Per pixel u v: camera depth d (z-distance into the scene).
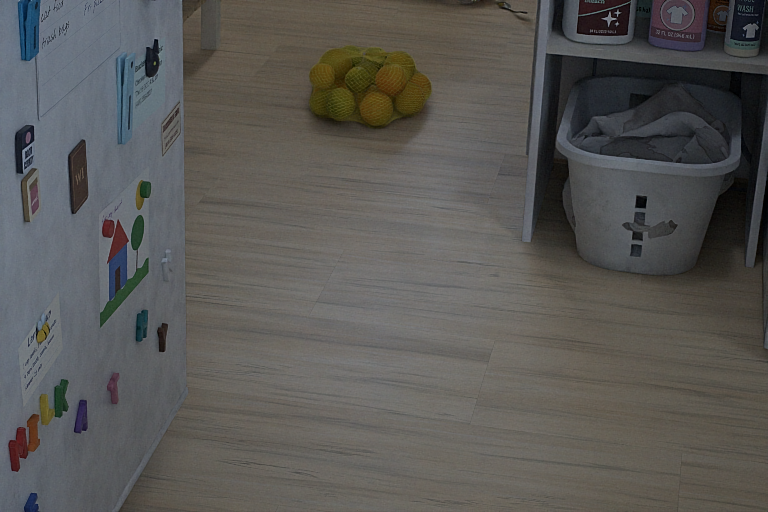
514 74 4.390
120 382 2.258
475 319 3.118
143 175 2.258
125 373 2.276
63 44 1.900
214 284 3.208
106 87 2.068
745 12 3.204
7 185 1.785
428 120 4.057
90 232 2.069
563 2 3.532
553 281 3.277
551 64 3.438
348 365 2.940
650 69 3.740
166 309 2.440
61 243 1.970
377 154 3.844
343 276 3.261
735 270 3.355
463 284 3.249
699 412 2.839
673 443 2.745
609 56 3.255
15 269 1.834
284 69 4.355
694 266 3.364
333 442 2.707
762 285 3.297
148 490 2.561
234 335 3.024
